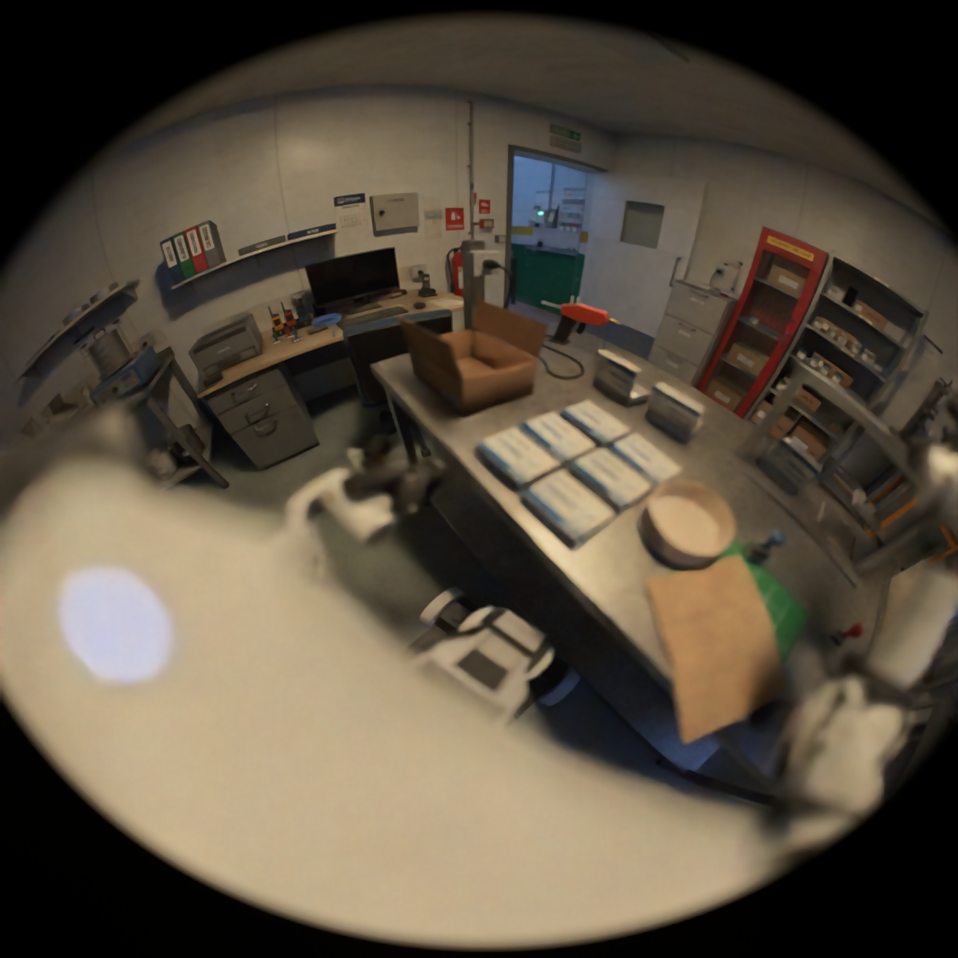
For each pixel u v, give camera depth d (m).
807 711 0.103
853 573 0.338
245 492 1.515
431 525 1.406
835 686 0.094
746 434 0.635
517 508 0.486
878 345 0.761
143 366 0.818
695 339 1.745
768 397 1.718
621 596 0.385
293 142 0.501
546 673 0.772
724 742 0.218
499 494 0.505
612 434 0.564
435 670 0.375
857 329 0.860
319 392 2.127
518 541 1.119
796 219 0.677
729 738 0.208
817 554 0.393
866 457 1.207
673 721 0.626
